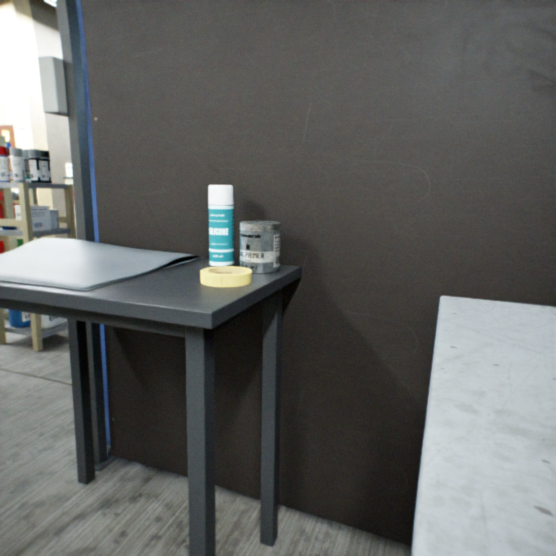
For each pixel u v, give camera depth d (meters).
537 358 0.285
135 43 1.253
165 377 1.418
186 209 1.283
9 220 2.597
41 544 1.283
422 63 0.986
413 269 1.068
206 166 1.234
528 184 0.948
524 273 0.979
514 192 0.960
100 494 1.460
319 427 1.237
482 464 0.175
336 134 1.083
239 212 1.219
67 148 5.801
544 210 0.945
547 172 0.932
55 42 5.537
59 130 5.666
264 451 1.209
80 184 1.425
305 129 1.110
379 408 1.161
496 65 0.935
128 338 1.449
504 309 0.398
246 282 0.925
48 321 2.770
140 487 1.492
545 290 0.970
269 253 1.047
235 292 0.862
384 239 1.082
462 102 0.969
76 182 1.429
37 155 2.623
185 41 1.194
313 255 1.158
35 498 1.451
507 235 0.979
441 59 0.971
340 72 1.055
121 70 1.286
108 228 1.403
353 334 1.153
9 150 2.689
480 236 1.000
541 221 0.951
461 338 0.320
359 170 1.077
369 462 1.197
